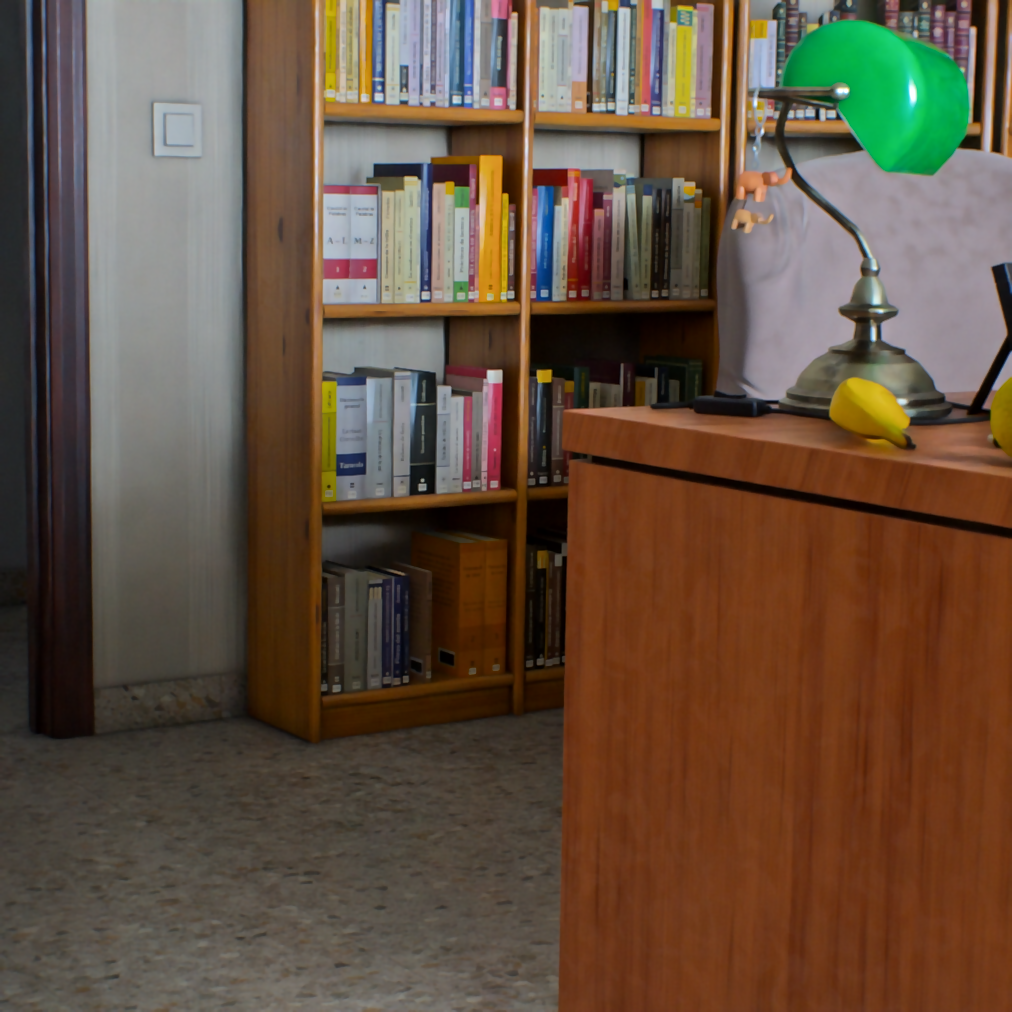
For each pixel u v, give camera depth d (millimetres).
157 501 3924
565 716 2009
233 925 2890
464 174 3921
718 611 1818
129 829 3320
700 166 4248
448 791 3563
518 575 4058
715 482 1823
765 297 3473
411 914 2947
